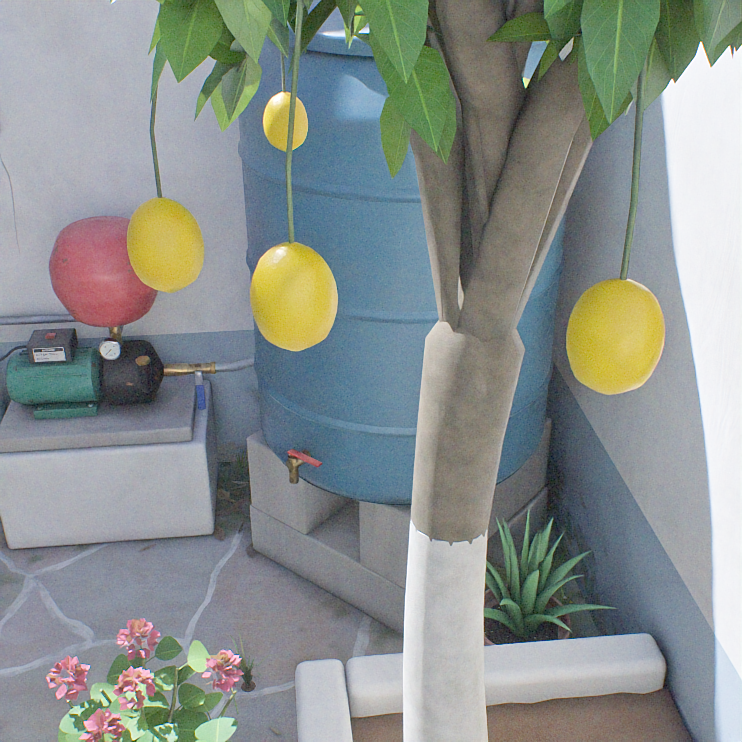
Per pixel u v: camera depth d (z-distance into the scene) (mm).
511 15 745
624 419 1848
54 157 2194
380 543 1989
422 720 1225
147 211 688
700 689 1573
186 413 2288
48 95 2125
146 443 2239
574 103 808
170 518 2331
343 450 1858
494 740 1597
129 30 2077
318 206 1627
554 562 2228
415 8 503
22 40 2064
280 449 1991
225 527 2403
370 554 2027
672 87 1548
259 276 613
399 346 1715
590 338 576
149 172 2235
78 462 2222
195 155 2227
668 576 1677
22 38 2062
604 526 2003
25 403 2252
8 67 2088
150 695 1426
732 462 1411
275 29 827
